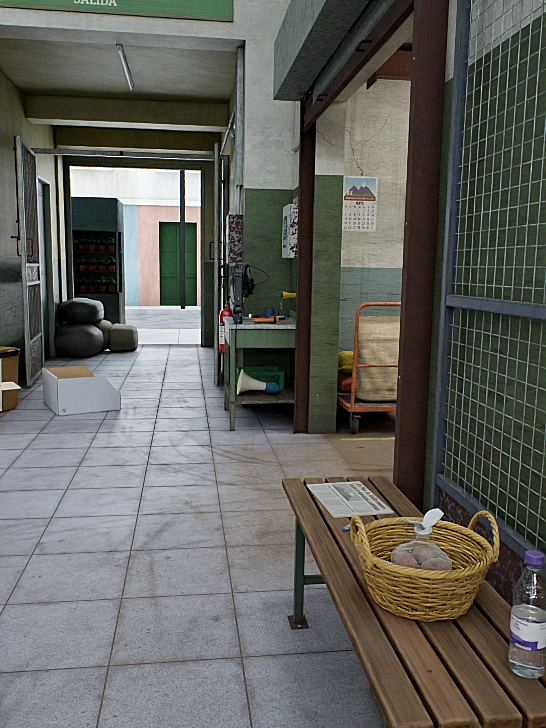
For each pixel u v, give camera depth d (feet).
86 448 13.857
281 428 15.835
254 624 7.140
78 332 26.810
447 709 3.541
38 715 5.650
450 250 6.549
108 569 8.375
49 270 26.729
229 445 14.261
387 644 4.145
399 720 3.449
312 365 15.100
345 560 5.463
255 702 5.862
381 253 17.920
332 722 5.619
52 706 5.767
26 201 20.462
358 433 15.470
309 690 6.040
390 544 5.105
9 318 20.297
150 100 22.871
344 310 18.024
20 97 21.786
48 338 26.985
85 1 15.949
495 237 6.056
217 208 20.180
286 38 12.339
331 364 15.157
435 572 4.238
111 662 6.418
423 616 4.388
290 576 8.261
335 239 14.728
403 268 7.595
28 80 20.633
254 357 17.888
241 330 15.199
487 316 6.224
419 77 7.169
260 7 16.544
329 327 15.017
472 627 4.357
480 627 4.359
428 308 7.583
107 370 24.098
